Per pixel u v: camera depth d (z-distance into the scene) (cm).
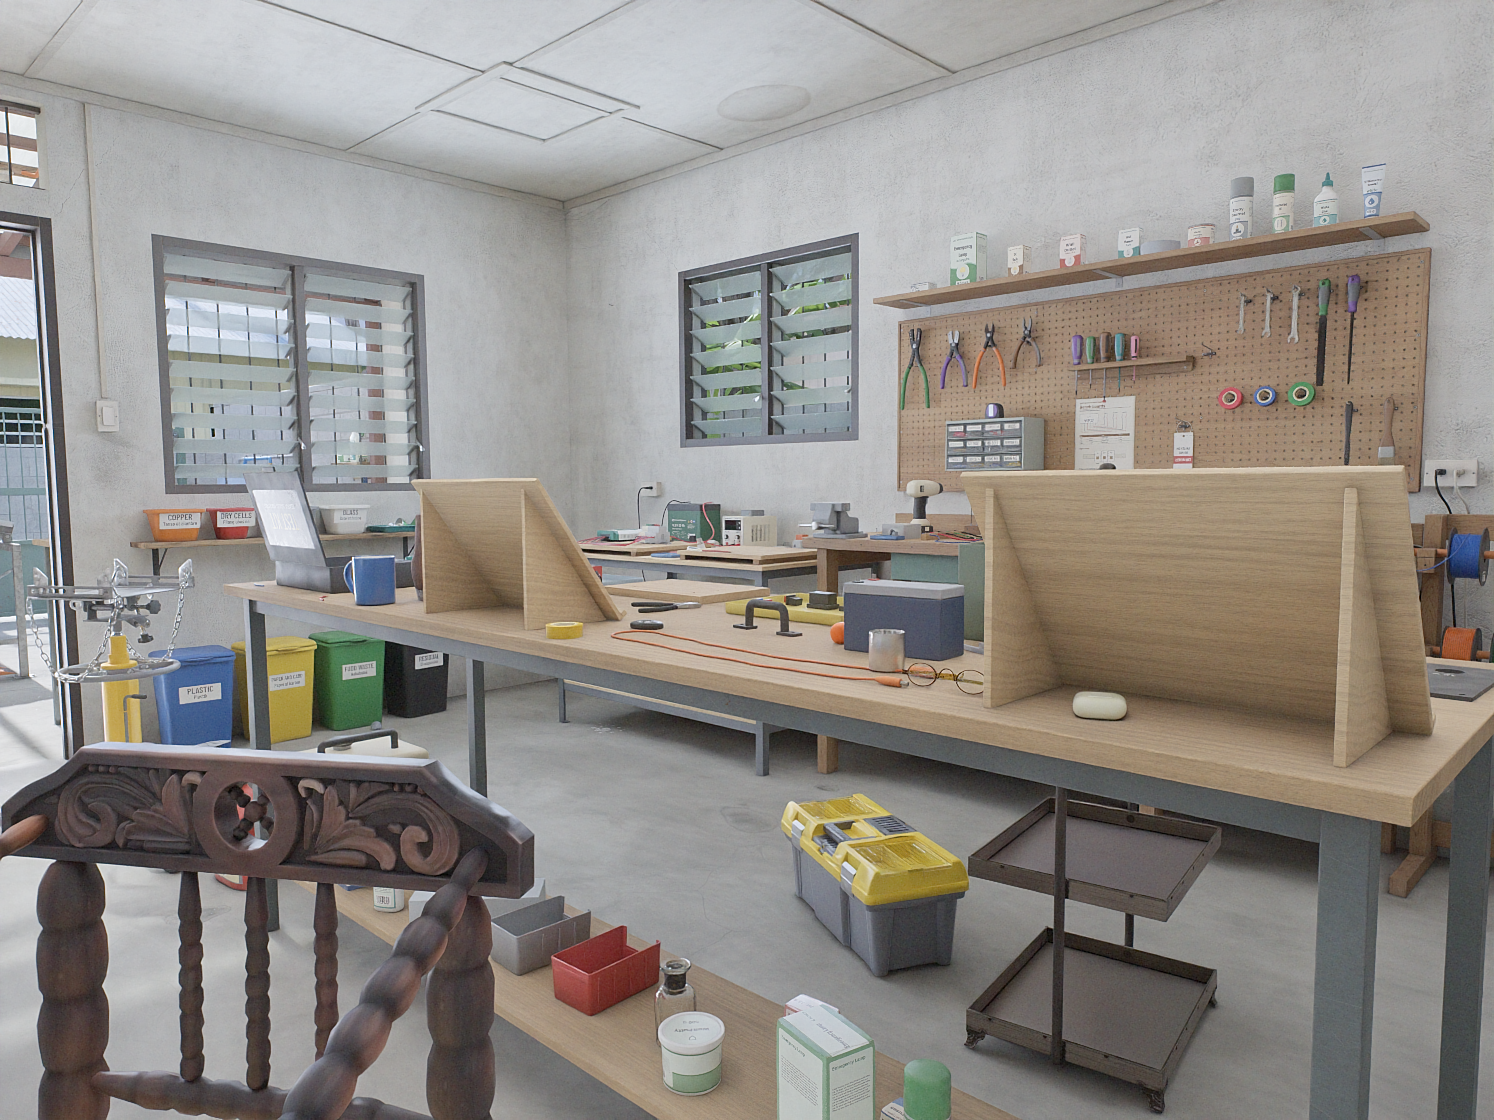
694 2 321.4
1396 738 90.8
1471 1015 125.0
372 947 237.9
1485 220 272.2
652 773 377.8
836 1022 129.9
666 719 463.4
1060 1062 181.7
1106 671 110.4
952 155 383.3
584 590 169.2
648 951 176.3
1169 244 316.8
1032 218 362.5
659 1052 157.1
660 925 248.4
